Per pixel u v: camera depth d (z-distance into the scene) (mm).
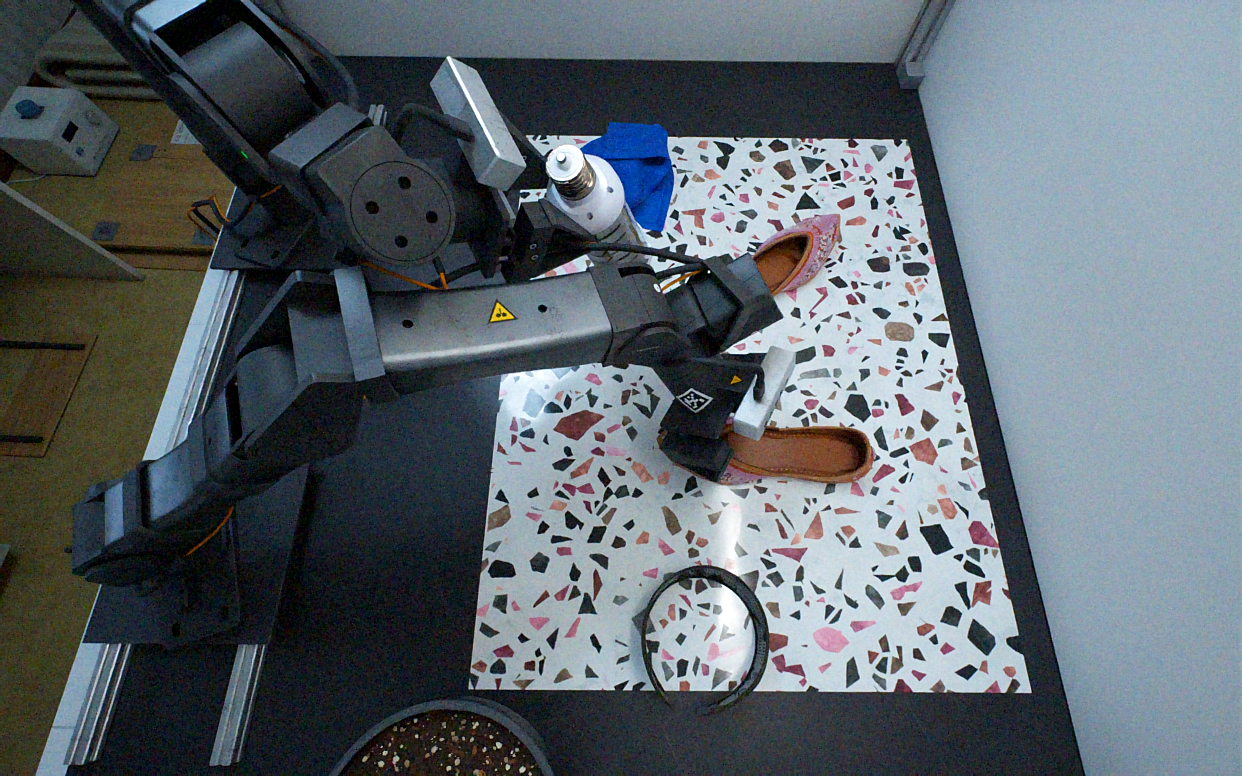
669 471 646
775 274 734
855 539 619
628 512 628
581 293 399
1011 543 620
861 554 613
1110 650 513
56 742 546
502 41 864
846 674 570
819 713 558
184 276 1633
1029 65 625
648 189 785
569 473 644
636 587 599
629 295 412
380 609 590
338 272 339
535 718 554
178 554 507
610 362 439
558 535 618
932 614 591
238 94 305
